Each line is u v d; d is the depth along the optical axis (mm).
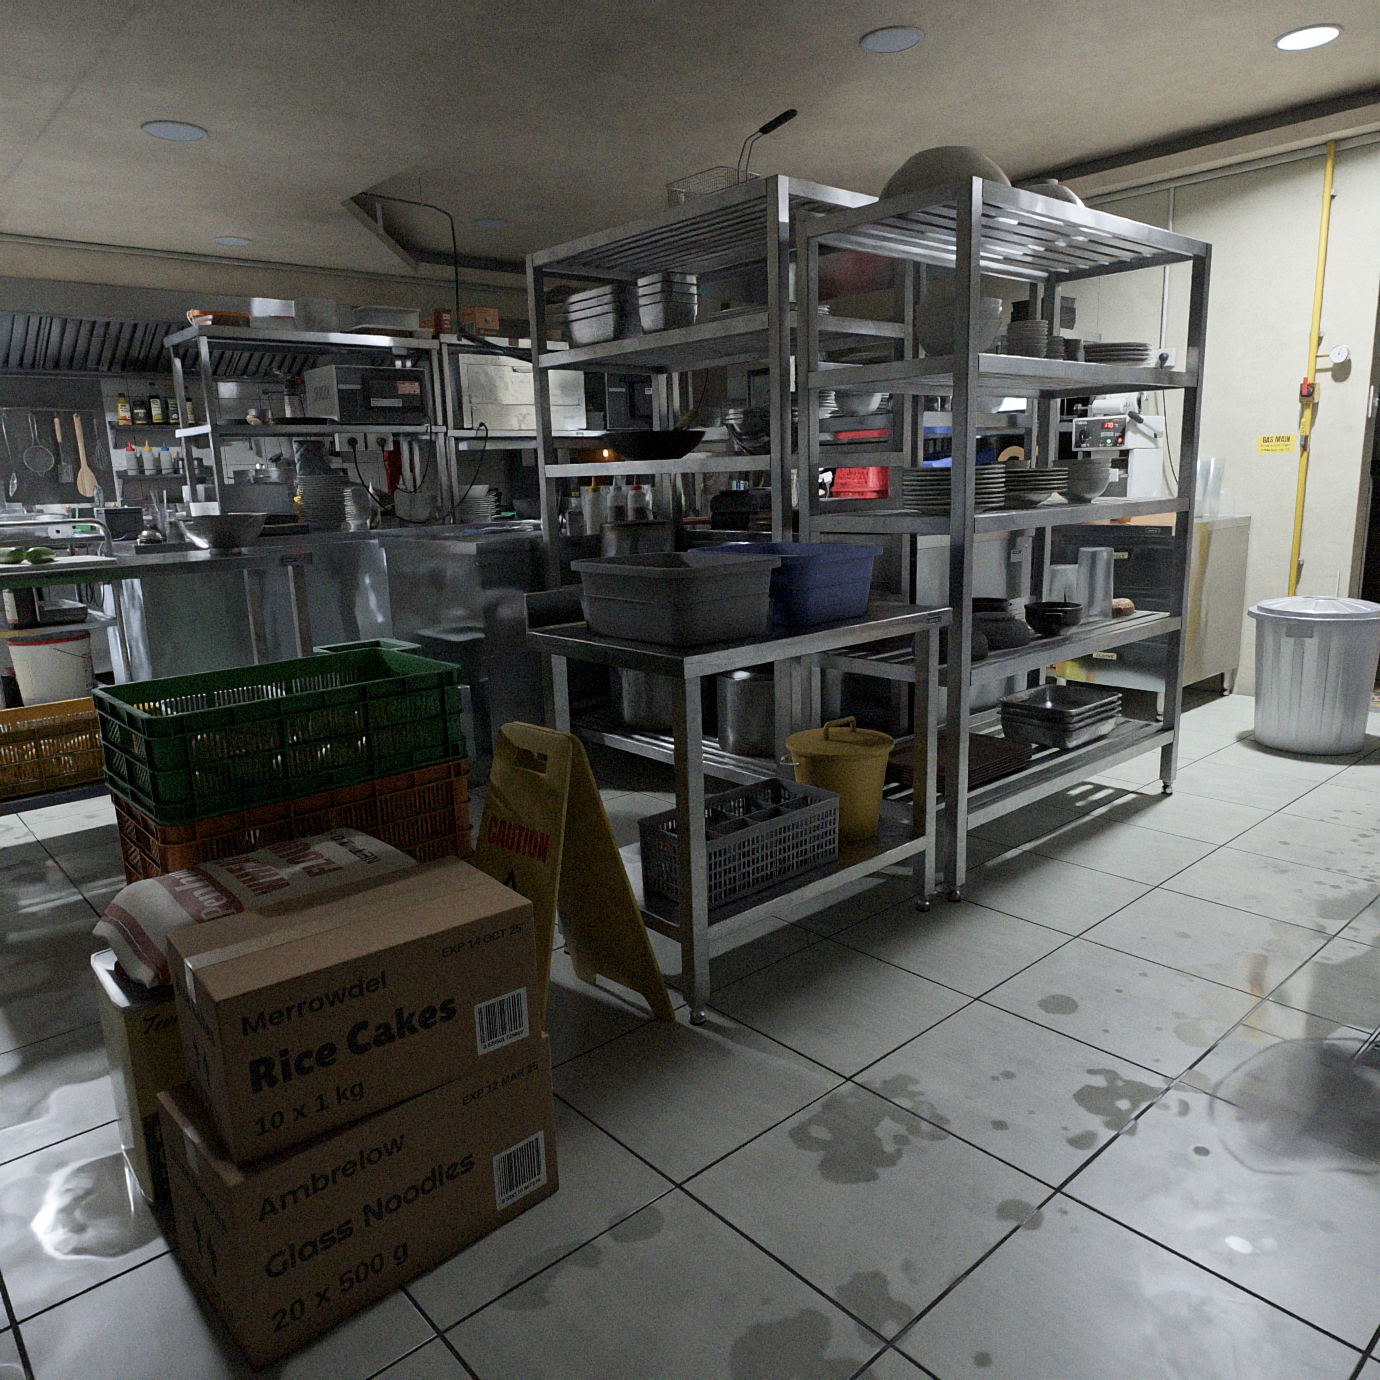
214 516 3510
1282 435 4342
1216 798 3249
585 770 1838
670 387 3844
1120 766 3620
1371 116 3819
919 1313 1314
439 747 2069
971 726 3360
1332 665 3573
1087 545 4289
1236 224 4345
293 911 1431
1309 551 4337
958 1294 1341
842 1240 1442
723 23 3142
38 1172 1641
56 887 2827
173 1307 1362
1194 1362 1229
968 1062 1860
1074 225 2507
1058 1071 1824
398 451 5263
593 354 3215
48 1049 2004
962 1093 1769
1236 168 4294
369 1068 1319
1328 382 4186
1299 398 4212
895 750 2918
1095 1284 1350
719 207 2718
